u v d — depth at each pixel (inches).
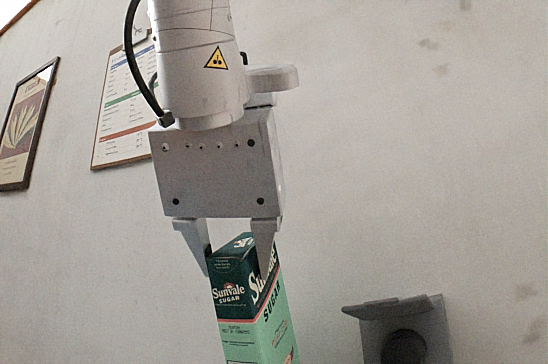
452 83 12.20
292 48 19.81
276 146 9.71
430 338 6.42
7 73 57.60
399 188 11.40
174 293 14.69
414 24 15.07
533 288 5.60
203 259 9.84
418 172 11.23
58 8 56.43
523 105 9.40
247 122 9.35
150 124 23.79
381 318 7.69
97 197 23.27
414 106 12.96
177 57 9.54
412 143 12.11
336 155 14.26
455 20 13.52
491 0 12.54
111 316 15.75
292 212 13.94
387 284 9.29
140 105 25.84
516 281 6.18
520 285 5.99
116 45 34.73
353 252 11.01
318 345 9.18
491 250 7.48
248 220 15.10
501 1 12.12
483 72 11.36
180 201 9.92
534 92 9.28
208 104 9.13
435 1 14.80
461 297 7.18
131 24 8.32
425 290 8.21
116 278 17.50
